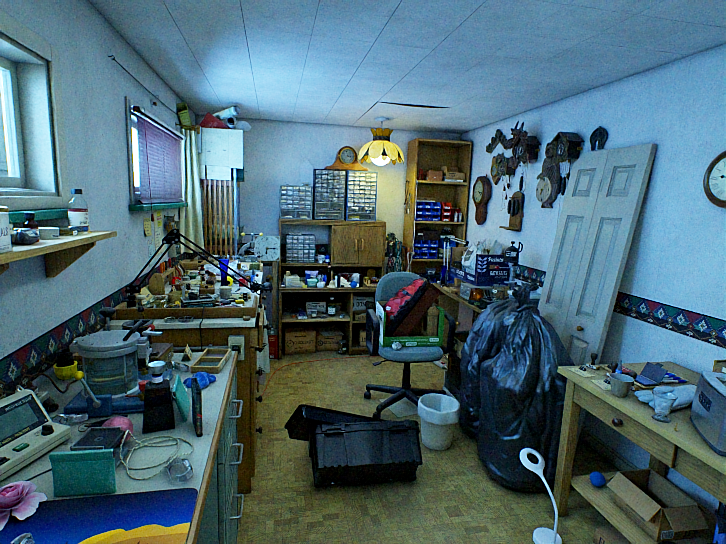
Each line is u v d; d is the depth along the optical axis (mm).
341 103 3450
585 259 2645
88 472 884
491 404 2394
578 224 2760
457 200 4721
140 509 855
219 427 1176
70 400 1294
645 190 2377
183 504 873
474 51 2170
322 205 4452
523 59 2266
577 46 2054
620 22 1776
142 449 1061
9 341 1242
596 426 2733
